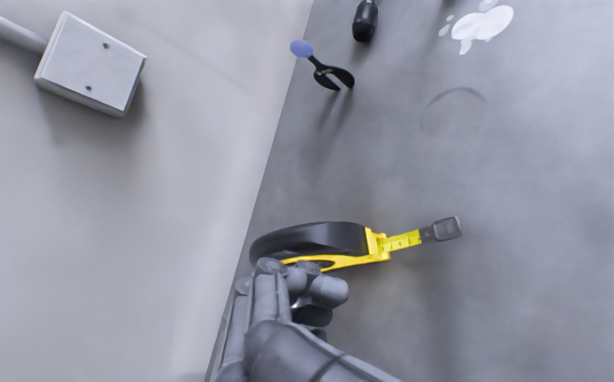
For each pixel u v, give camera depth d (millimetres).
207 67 430
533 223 225
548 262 212
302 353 85
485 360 221
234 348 114
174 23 392
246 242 471
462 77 298
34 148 304
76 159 330
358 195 345
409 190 303
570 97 231
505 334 217
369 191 336
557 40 249
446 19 331
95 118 339
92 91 304
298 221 402
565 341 195
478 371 222
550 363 197
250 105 488
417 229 285
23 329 310
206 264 456
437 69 321
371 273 305
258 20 486
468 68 296
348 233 244
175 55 397
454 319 242
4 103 286
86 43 298
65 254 330
